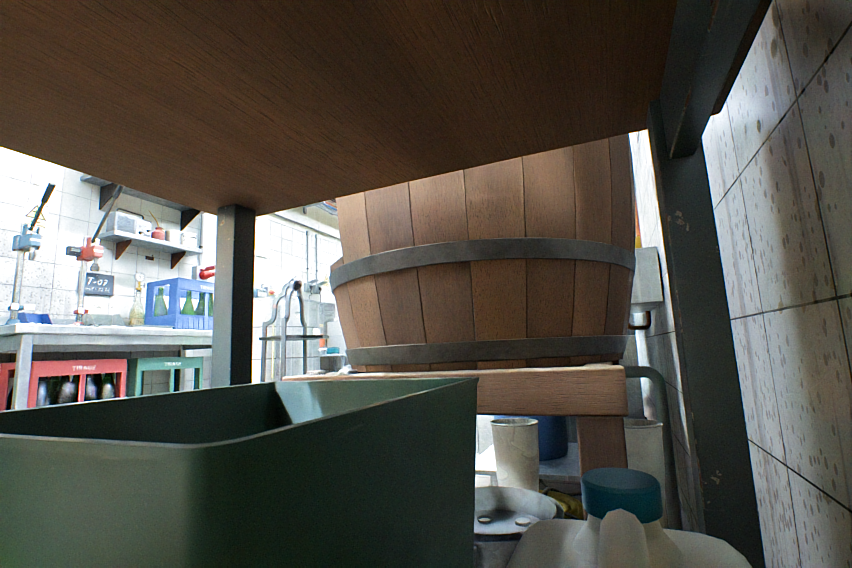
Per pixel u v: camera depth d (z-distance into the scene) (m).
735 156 0.446
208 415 0.399
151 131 0.368
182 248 2.970
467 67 0.305
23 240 2.056
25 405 1.803
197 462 0.123
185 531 0.122
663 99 0.331
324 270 4.780
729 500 0.299
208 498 0.123
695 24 0.217
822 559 0.336
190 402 0.384
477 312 0.587
